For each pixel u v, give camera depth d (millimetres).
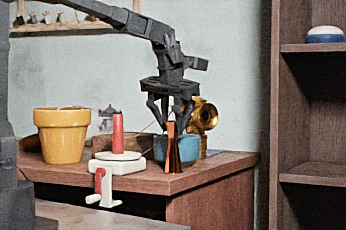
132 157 1263
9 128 988
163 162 1370
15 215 969
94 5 1099
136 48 1861
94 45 1935
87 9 1098
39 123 1403
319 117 1570
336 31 1348
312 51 1303
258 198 1695
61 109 1519
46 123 1392
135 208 1425
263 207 1689
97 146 1443
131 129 1882
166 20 1808
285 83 1377
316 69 1568
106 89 1920
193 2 1763
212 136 1753
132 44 1868
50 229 1006
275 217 1346
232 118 1721
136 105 1870
